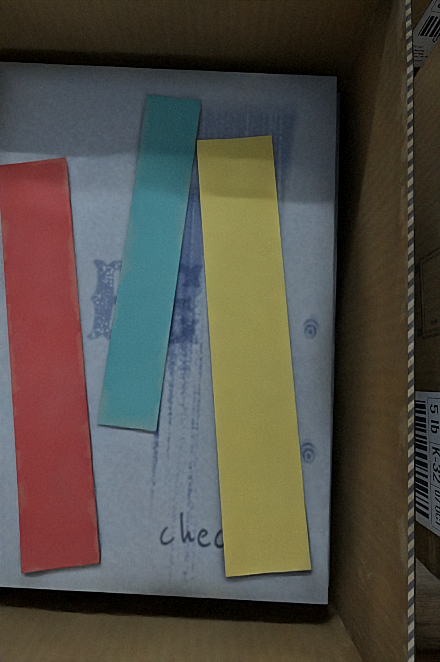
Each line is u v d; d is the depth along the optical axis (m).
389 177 0.270
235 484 0.308
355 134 0.349
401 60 0.258
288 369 0.319
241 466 0.310
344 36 0.330
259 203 0.334
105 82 0.349
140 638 0.286
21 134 0.343
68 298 0.325
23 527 0.303
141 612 0.320
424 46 0.482
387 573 0.243
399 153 0.255
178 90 0.348
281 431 0.313
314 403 0.317
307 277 0.329
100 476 0.311
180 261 0.331
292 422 0.314
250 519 0.305
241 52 0.356
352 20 0.315
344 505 0.330
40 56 0.371
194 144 0.339
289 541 0.303
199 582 0.302
